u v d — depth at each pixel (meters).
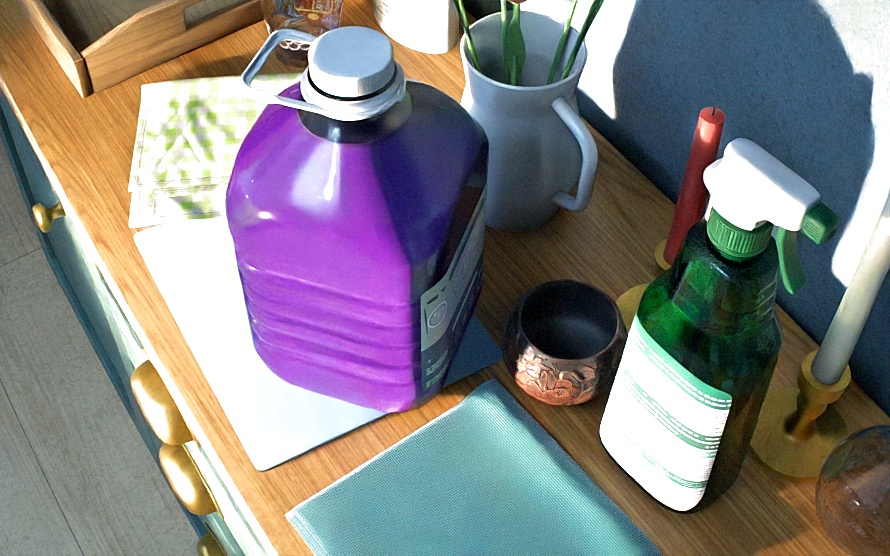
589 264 0.884
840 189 0.774
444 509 0.744
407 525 0.737
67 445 1.695
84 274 1.211
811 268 0.841
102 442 1.700
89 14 1.077
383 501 0.747
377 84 0.627
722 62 0.828
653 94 0.925
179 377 0.815
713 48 0.830
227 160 0.951
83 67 0.985
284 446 0.777
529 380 0.771
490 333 0.841
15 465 1.670
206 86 1.006
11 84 1.026
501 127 0.819
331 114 0.630
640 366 0.684
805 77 0.756
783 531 0.735
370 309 0.687
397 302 0.678
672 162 0.945
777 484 0.758
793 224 0.545
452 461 0.767
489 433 0.780
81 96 1.012
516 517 0.740
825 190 0.789
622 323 0.776
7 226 1.985
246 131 0.973
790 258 0.570
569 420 0.793
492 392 0.794
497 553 0.724
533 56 0.861
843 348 0.684
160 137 0.969
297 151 0.650
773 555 0.724
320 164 0.644
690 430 0.674
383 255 0.649
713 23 0.817
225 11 1.045
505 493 0.752
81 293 1.504
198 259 0.884
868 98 0.710
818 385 0.712
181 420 0.925
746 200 0.561
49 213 1.098
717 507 0.748
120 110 0.999
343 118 0.634
